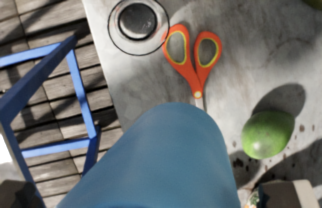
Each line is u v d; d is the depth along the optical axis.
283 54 0.407
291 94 0.433
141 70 0.394
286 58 0.409
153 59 0.390
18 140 1.339
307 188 0.077
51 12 1.137
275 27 0.390
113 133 1.378
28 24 1.143
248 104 0.431
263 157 0.388
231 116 0.435
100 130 1.322
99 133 1.284
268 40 0.397
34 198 0.097
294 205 0.073
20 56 1.059
